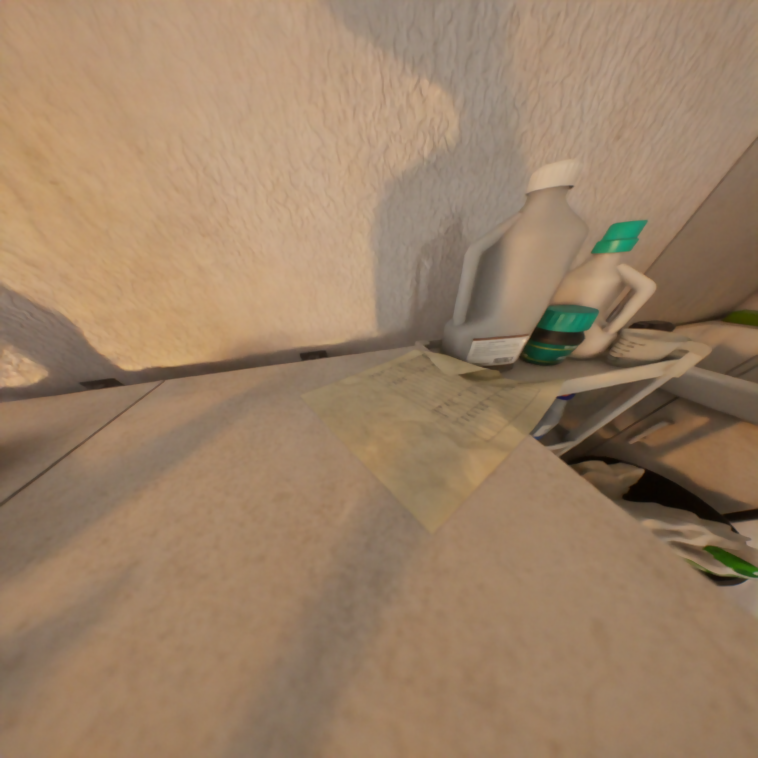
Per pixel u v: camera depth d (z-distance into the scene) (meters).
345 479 0.152
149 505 0.144
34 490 0.160
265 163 0.251
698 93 0.289
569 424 0.785
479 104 0.254
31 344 0.335
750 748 0.064
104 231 0.263
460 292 0.268
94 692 0.080
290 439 0.190
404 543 0.116
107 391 0.294
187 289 0.327
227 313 0.365
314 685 0.078
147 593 0.104
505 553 0.109
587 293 0.311
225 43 0.193
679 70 0.269
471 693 0.075
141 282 0.308
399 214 0.316
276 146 0.243
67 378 0.388
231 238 0.294
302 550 0.116
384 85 0.229
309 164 0.259
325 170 0.266
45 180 0.226
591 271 0.302
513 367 0.354
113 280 0.300
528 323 0.271
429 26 0.209
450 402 0.222
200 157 0.237
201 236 0.286
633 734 0.067
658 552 0.106
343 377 0.287
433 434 0.184
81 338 0.345
